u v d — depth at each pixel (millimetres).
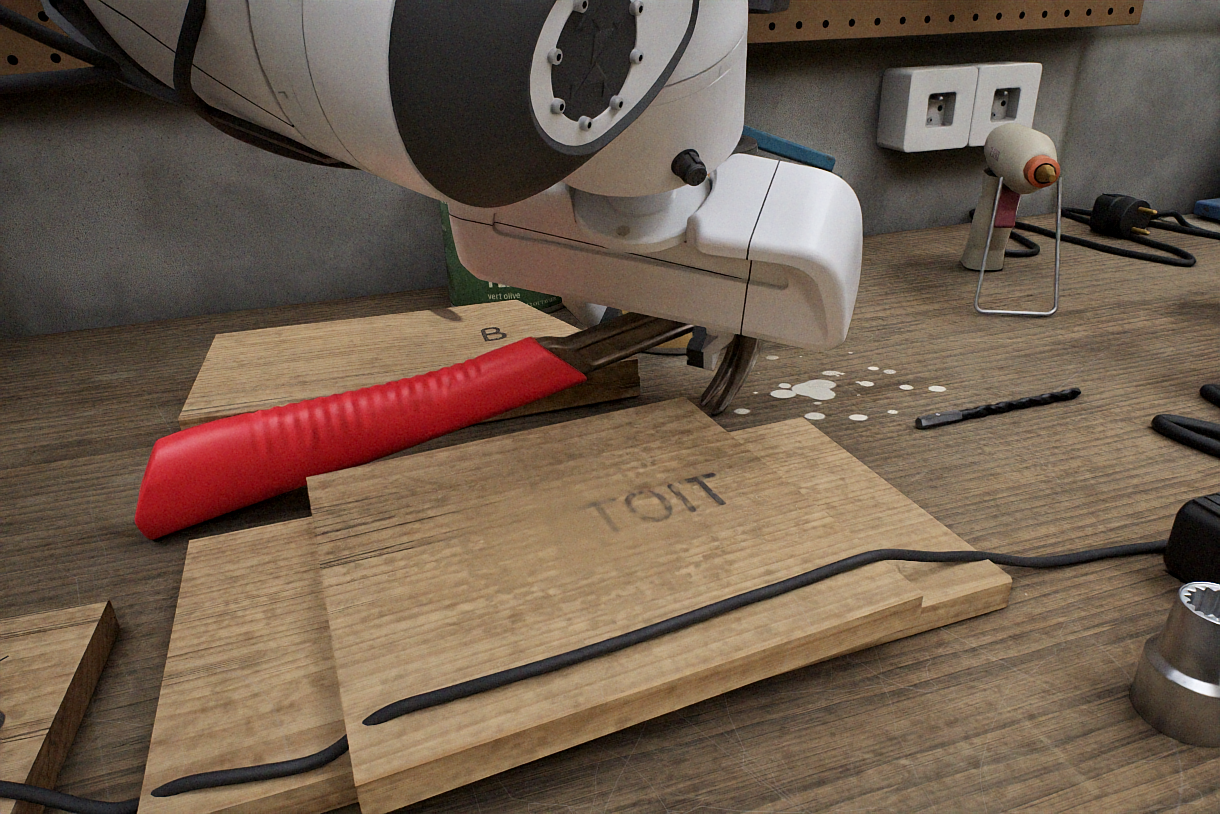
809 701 280
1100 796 243
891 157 824
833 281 341
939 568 319
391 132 193
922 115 765
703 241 342
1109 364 525
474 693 244
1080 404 475
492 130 195
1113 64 859
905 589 285
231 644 293
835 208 346
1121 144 903
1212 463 411
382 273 721
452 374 407
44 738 257
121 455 458
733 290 375
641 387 517
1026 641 302
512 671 247
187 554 344
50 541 383
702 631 269
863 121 800
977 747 260
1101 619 311
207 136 639
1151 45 865
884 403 485
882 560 300
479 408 411
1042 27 768
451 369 412
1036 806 240
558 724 240
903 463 421
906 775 251
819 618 273
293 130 224
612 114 220
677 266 379
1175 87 895
